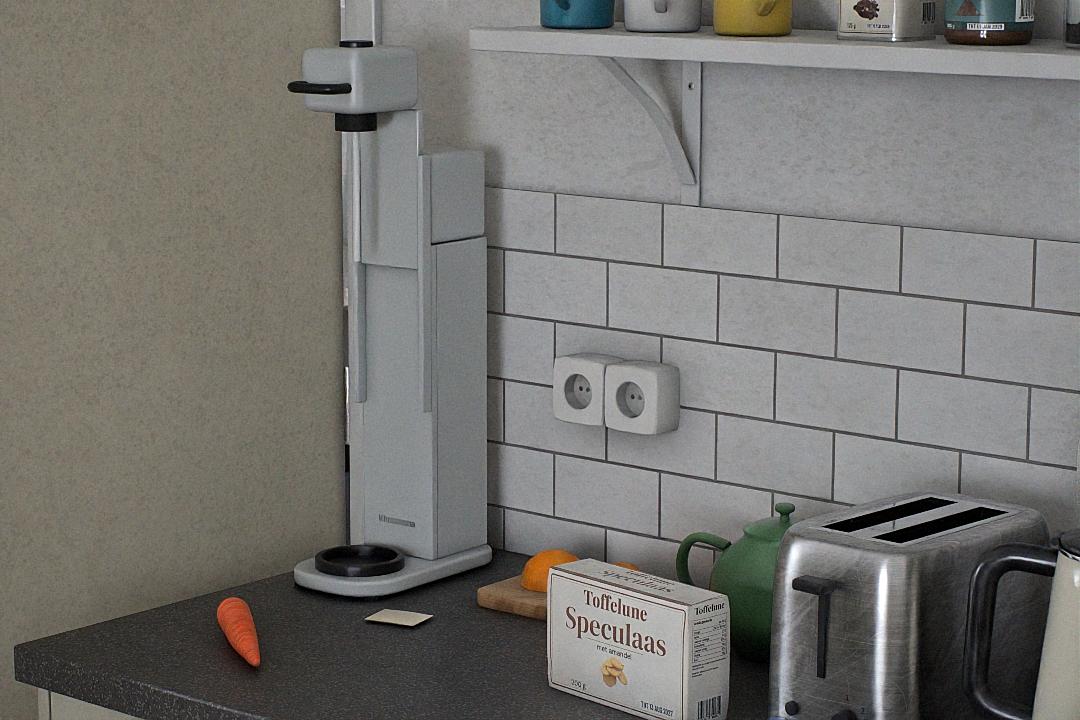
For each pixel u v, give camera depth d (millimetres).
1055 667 2125
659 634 2337
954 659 2245
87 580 2843
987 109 2504
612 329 2835
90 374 2812
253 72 2946
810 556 2251
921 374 2584
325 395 3096
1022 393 2512
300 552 3094
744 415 2733
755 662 2543
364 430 2880
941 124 2540
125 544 2879
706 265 2740
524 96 2882
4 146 2688
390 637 2627
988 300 2523
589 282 2847
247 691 2445
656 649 2342
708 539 2596
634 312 2812
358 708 2394
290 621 2684
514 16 2876
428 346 2798
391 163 2788
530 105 2878
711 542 2595
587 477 2886
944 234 2546
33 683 2582
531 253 2896
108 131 2793
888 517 2363
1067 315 2469
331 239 3074
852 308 2627
